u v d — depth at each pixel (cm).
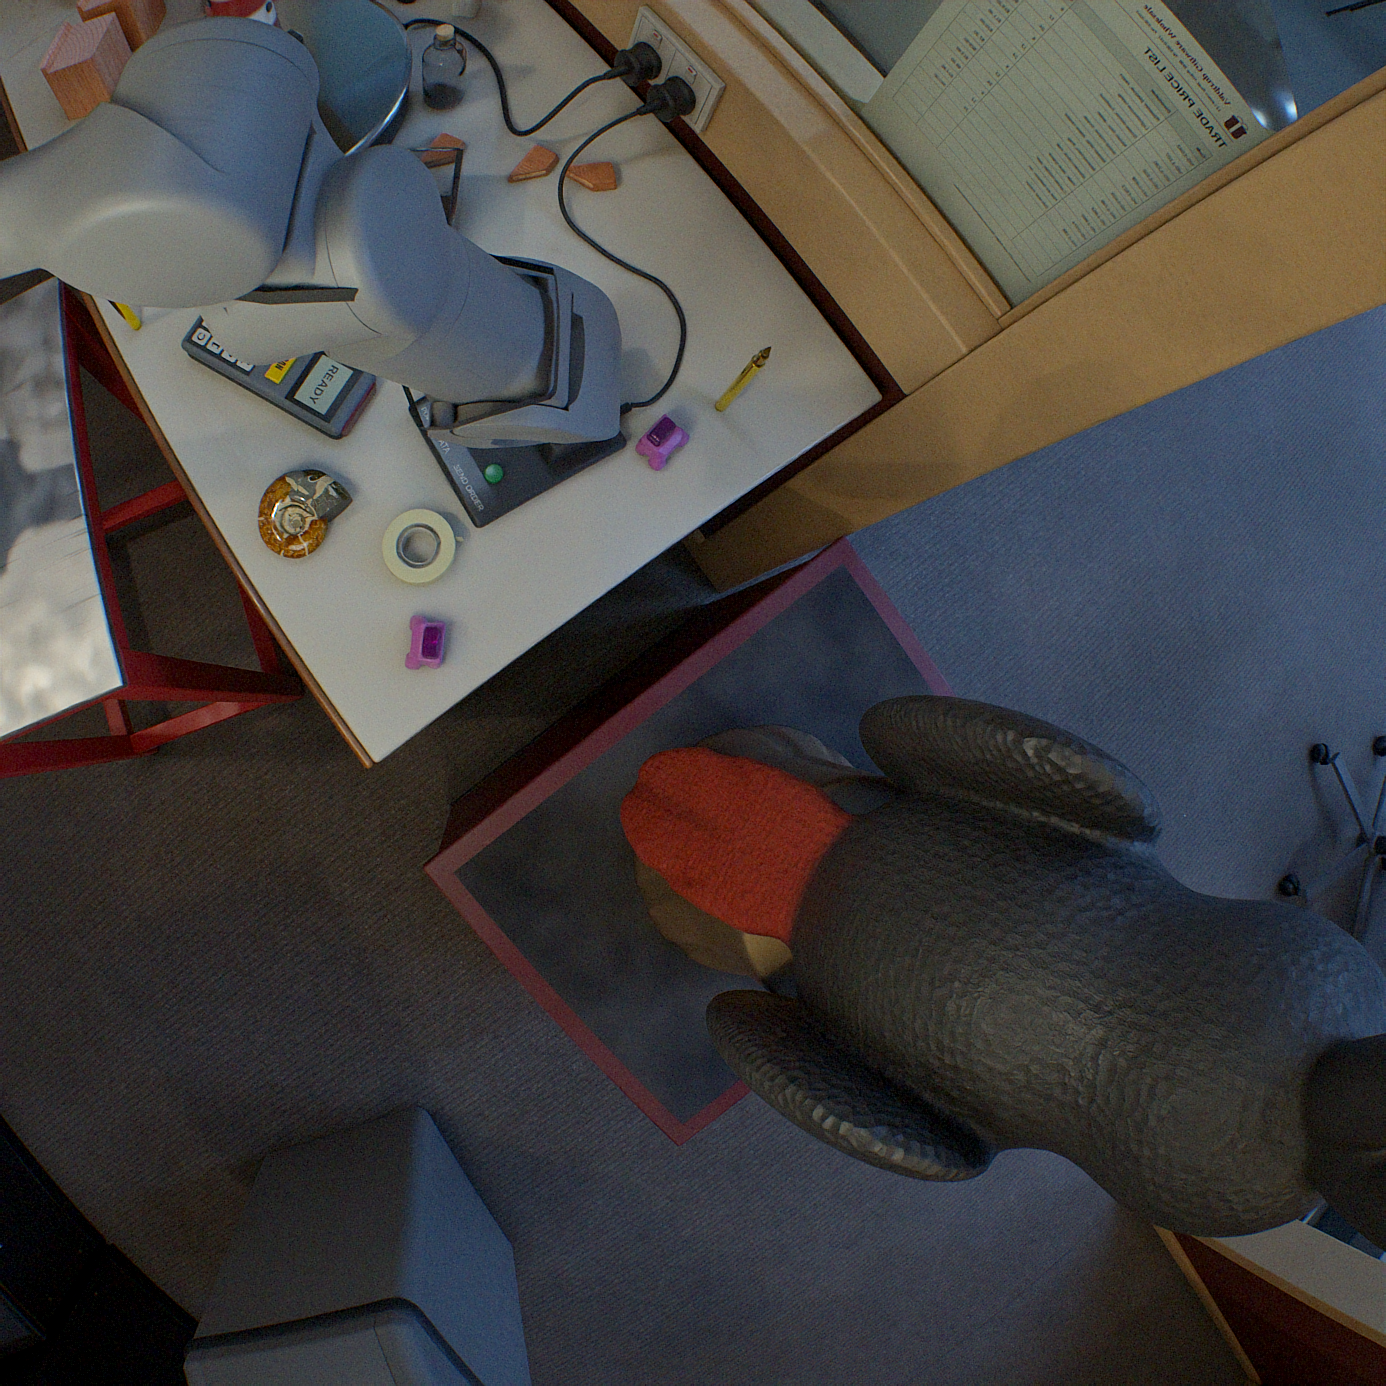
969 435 69.3
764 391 72.8
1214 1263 153.1
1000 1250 163.7
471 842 85.1
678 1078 88.7
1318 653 191.6
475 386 35.2
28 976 121.1
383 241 23.3
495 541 67.3
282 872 135.1
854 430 87.1
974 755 39.9
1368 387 206.2
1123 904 34.4
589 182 69.0
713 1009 48.9
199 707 132.9
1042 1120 33.0
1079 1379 170.0
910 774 50.3
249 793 134.4
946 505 165.4
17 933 121.2
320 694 63.7
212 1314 78.5
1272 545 188.4
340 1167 118.4
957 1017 35.0
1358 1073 19.2
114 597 62.7
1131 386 50.6
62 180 16.0
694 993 89.5
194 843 131.5
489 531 67.2
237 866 133.2
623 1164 145.8
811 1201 153.7
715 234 72.5
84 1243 112.2
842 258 67.3
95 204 15.4
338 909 137.0
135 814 129.1
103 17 50.1
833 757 89.6
